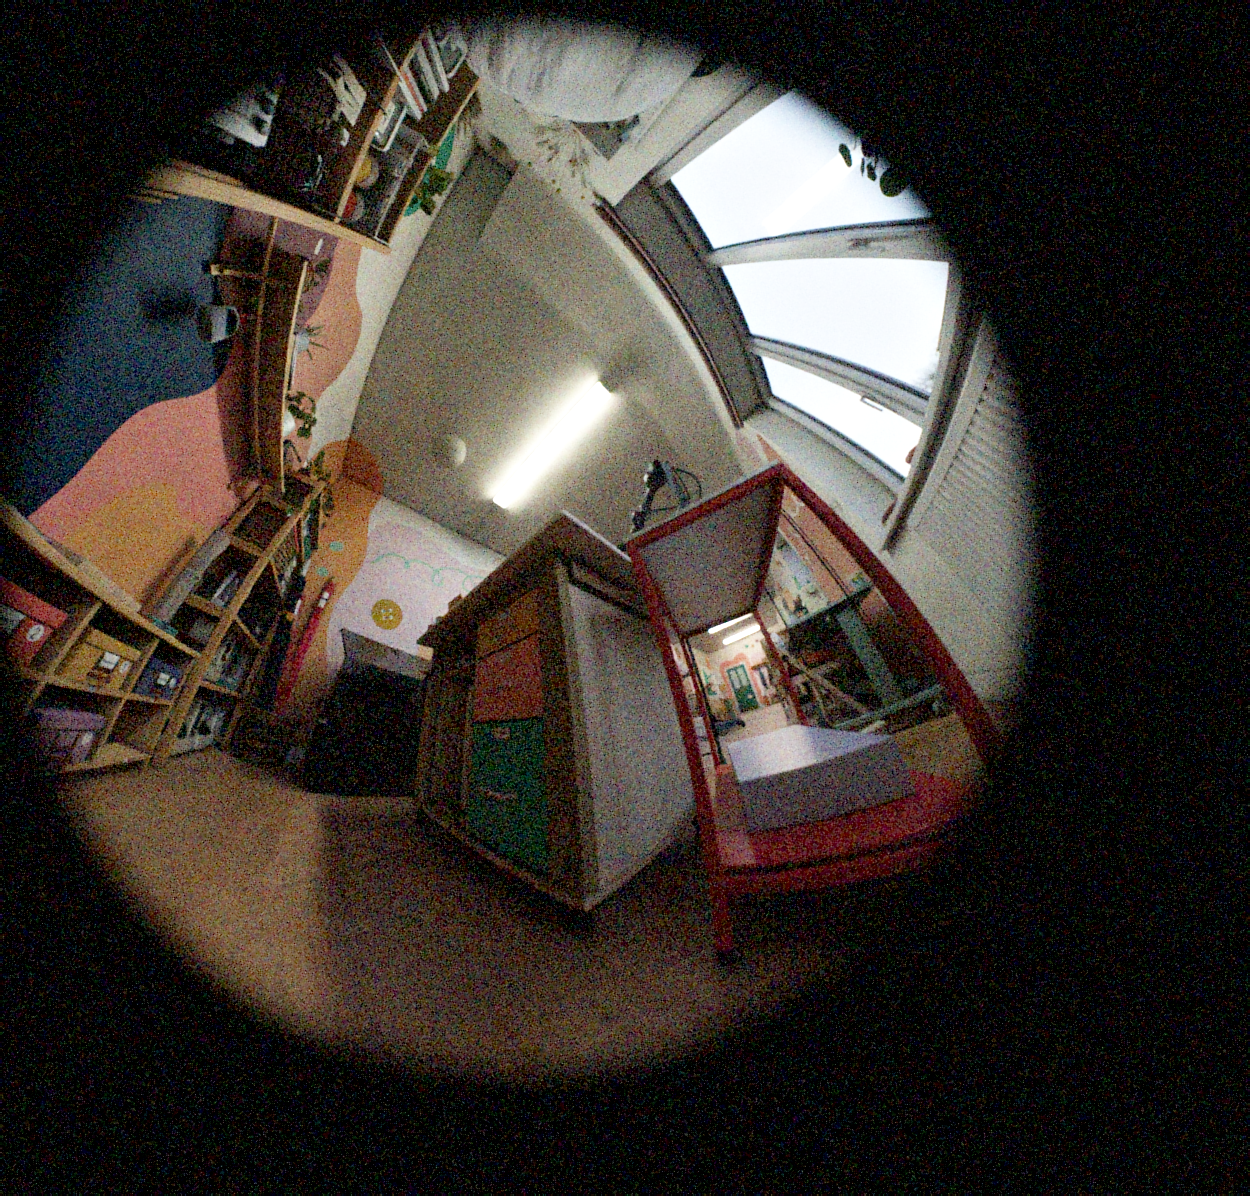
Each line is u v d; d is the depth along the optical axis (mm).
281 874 241
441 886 357
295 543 1407
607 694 552
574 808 340
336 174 249
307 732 1362
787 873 132
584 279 1337
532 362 1953
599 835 321
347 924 186
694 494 3044
